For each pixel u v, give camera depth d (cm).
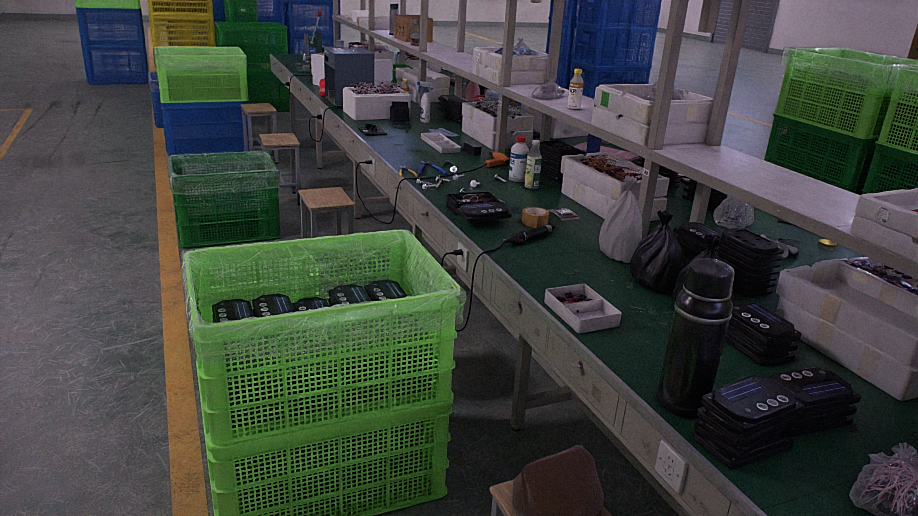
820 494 137.5
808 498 136.3
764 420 141.0
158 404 273.3
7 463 238.8
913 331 179.3
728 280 146.4
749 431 139.0
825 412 154.5
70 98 763.3
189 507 224.7
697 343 150.8
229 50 612.5
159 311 341.0
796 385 156.5
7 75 862.9
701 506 147.1
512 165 315.1
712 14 228.1
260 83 737.4
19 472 235.2
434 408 216.4
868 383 176.0
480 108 397.7
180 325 329.7
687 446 148.9
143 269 382.9
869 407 166.2
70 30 1283.2
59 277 368.7
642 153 245.0
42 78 857.2
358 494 228.5
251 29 713.2
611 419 175.6
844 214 187.0
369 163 353.5
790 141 445.5
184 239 409.4
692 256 243.1
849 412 156.8
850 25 1369.3
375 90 436.5
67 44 1123.7
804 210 188.4
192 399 277.3
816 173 431.3
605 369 175.3
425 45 441.3
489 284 236.5
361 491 219.7
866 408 165.8
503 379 302.3
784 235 271.6
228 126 591.7
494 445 261.3
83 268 380.1
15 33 1208.5
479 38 1521.0
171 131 575.7
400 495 232.3
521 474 160.5
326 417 206.6
